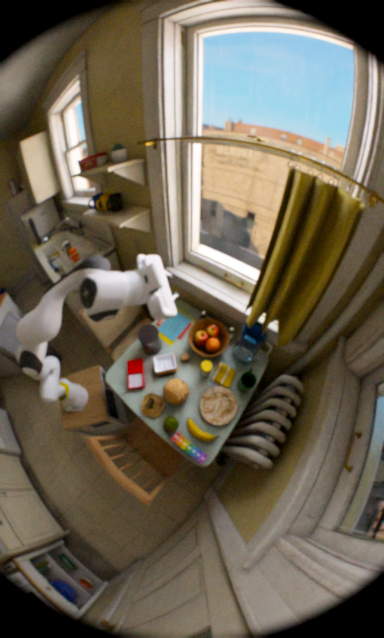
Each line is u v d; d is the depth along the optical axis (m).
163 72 0.265
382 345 0.329
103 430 1.190
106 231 1.264
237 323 1.052
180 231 0.959
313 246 0.483
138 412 0.782
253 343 0.740
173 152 0.601
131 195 0.886
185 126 0.542
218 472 1.136
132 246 1.242
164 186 0.706
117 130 0.579
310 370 0.844
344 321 0.500
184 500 0.988
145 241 1.104
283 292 0.555
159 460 0.865
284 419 0.604
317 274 0.449
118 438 0.839
